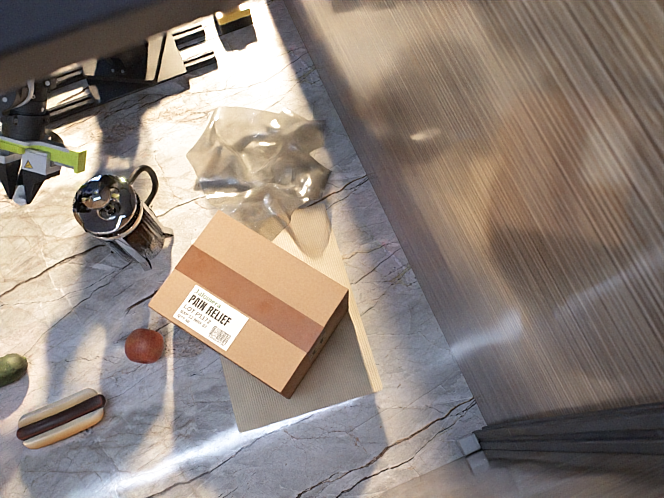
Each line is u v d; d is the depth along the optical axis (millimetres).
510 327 765
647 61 354
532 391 781
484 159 634
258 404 1105
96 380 1124
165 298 1007
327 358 1126
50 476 1079
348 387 1111
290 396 1093
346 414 1102
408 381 1117
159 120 1268
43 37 176
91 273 1180
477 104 598
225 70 1298
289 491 1067
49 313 1159
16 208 1218
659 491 368
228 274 1016
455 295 951
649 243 421
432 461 1078
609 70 389
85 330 1149
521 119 525
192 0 184
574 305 569
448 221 835
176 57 1278
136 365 1130
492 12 500
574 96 437
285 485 1070
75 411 1069
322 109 1270
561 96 453
